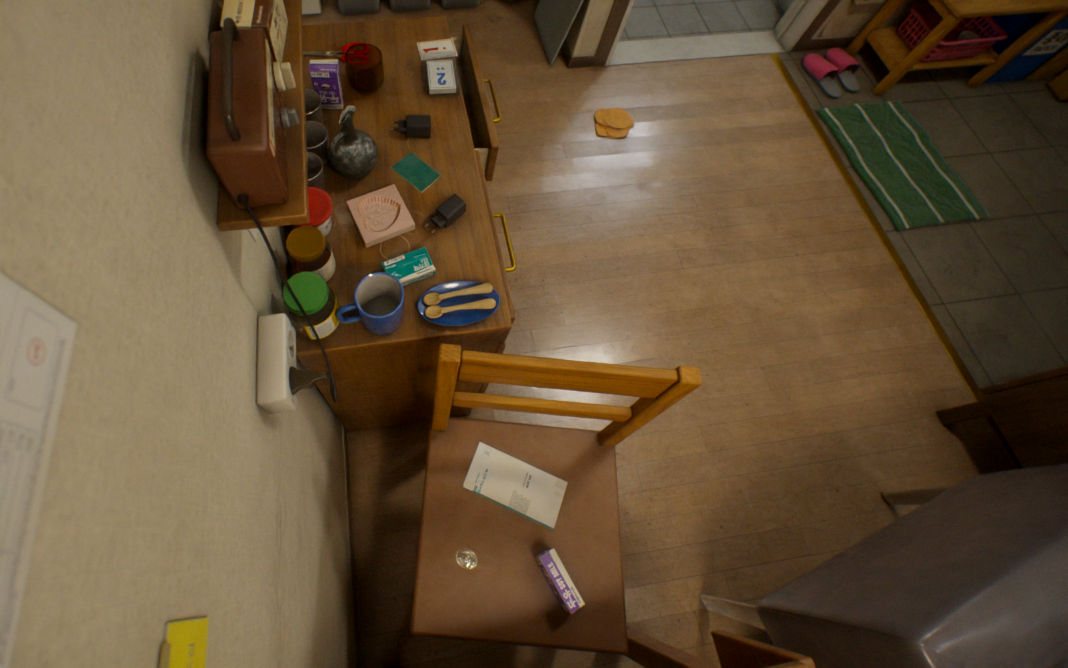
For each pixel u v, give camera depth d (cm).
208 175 59.4
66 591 28.5
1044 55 230.8
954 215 205.7
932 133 226.3
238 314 65.0
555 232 196.3
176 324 46.4
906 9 234.3
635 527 152.0
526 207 200.9
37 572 26.5
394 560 145.9
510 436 119.9
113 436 34.6
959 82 241.4
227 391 57.9
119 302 37.2
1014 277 195.1
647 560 148.3
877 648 86.9
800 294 188.4
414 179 107.5
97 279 34.7
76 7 35.8
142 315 40.4
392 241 100.8
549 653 137.7
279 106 63.3
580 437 120.3
